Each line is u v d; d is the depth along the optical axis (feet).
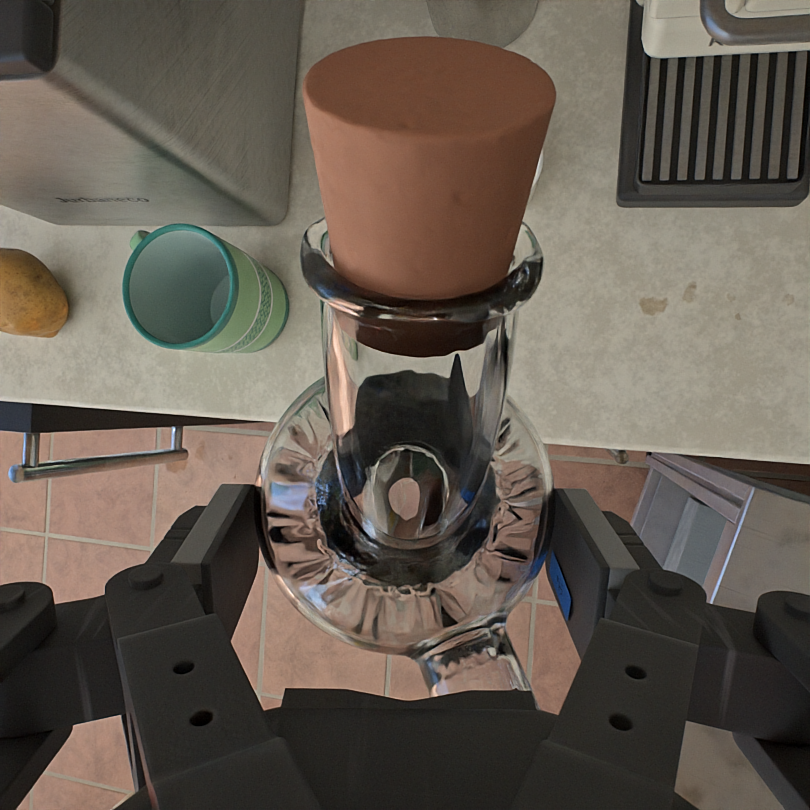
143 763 0.222
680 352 1.621
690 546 3.664
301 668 5.096
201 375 1.933
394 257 0.194
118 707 0.334
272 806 0.185
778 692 0.318
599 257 1.666
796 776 0.308
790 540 1.975
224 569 0.396
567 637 4.622
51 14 0.984
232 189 1.557
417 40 0.207
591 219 1.670
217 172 1.472
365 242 0.194
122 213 1.800
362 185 0.179
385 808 0.217
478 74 0.189
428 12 1.769
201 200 1.622
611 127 1.658
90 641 0.319
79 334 2.032
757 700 0.323
